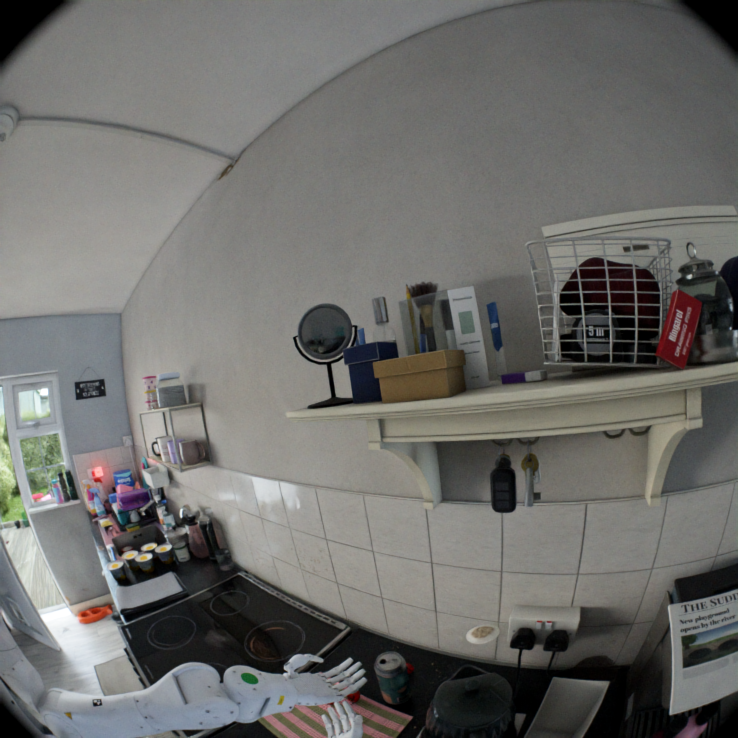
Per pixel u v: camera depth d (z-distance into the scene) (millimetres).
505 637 490
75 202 692
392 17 382
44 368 1471
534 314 446
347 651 630
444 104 463
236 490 1008
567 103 327
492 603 509
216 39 344
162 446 1145
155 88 422
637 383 214
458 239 502
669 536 309
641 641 300
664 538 315
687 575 270
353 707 423
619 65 218
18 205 454
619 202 330
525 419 312
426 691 455
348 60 542
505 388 331
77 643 865
